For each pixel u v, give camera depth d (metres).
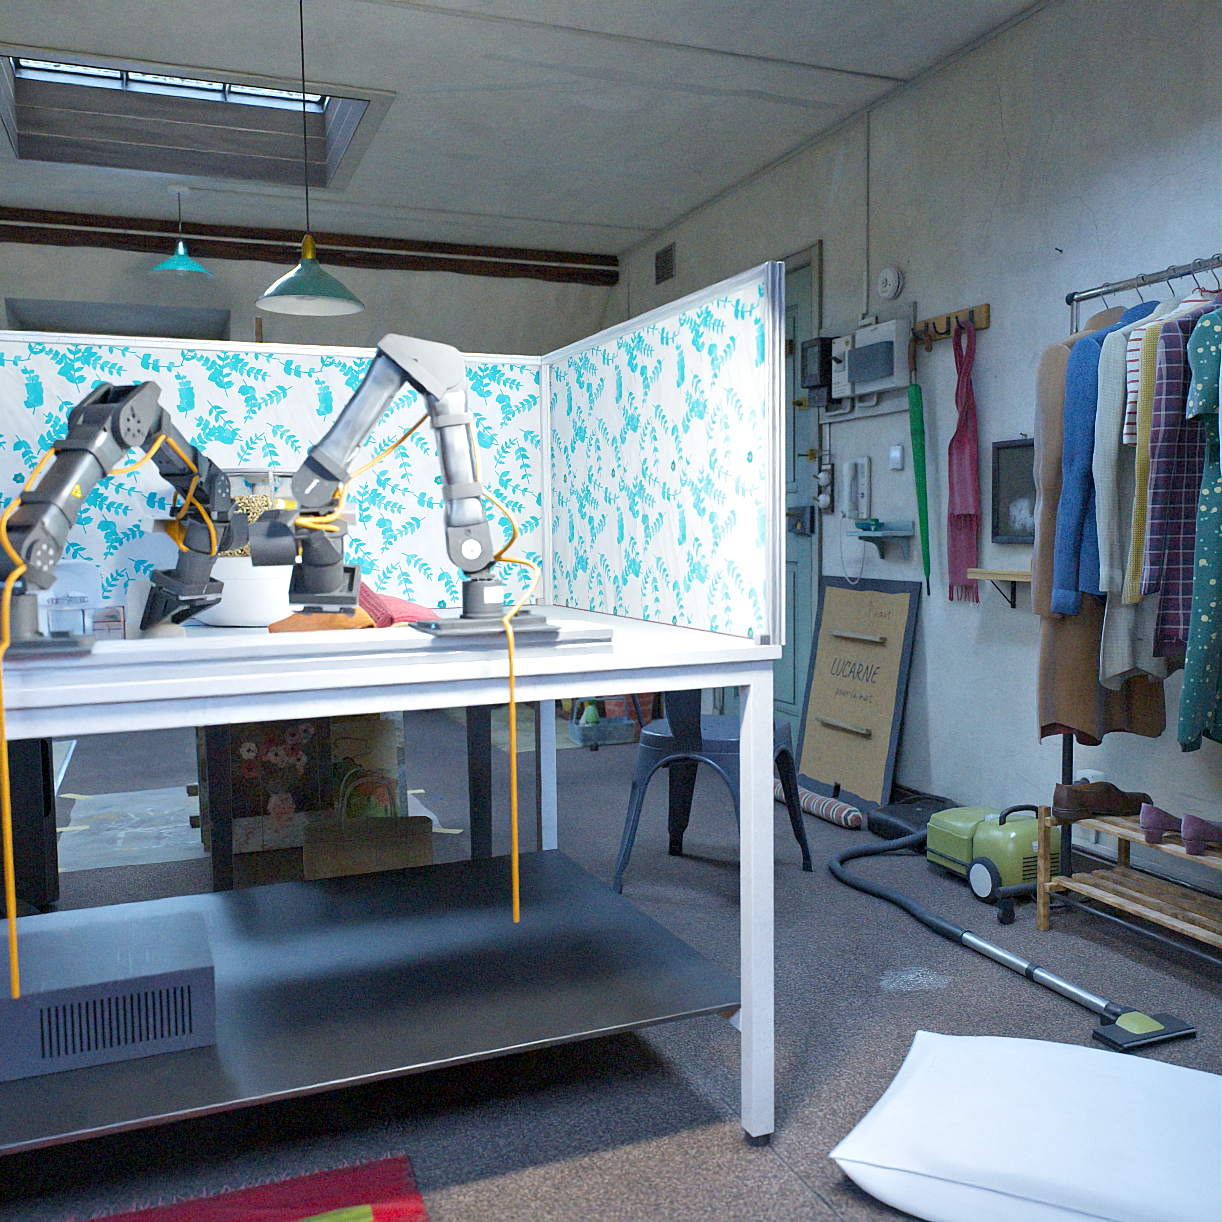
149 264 5.699
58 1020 1.684
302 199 5.210
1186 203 2.895
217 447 2.513
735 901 3.133
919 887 3.235
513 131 4.370
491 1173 1.830
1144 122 3.007
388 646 1.605
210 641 1.591
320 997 1.949
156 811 4.203
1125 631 2.593
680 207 5.445
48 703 1.431
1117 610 2.592
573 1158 1.870
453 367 1.659
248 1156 1.888
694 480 2.098
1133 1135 1.667
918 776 4.024
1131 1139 1.660
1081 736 2.897
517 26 3.452
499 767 4.911
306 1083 1.647
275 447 2.560
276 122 4.916
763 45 3.610
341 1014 1.880
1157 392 2.401
